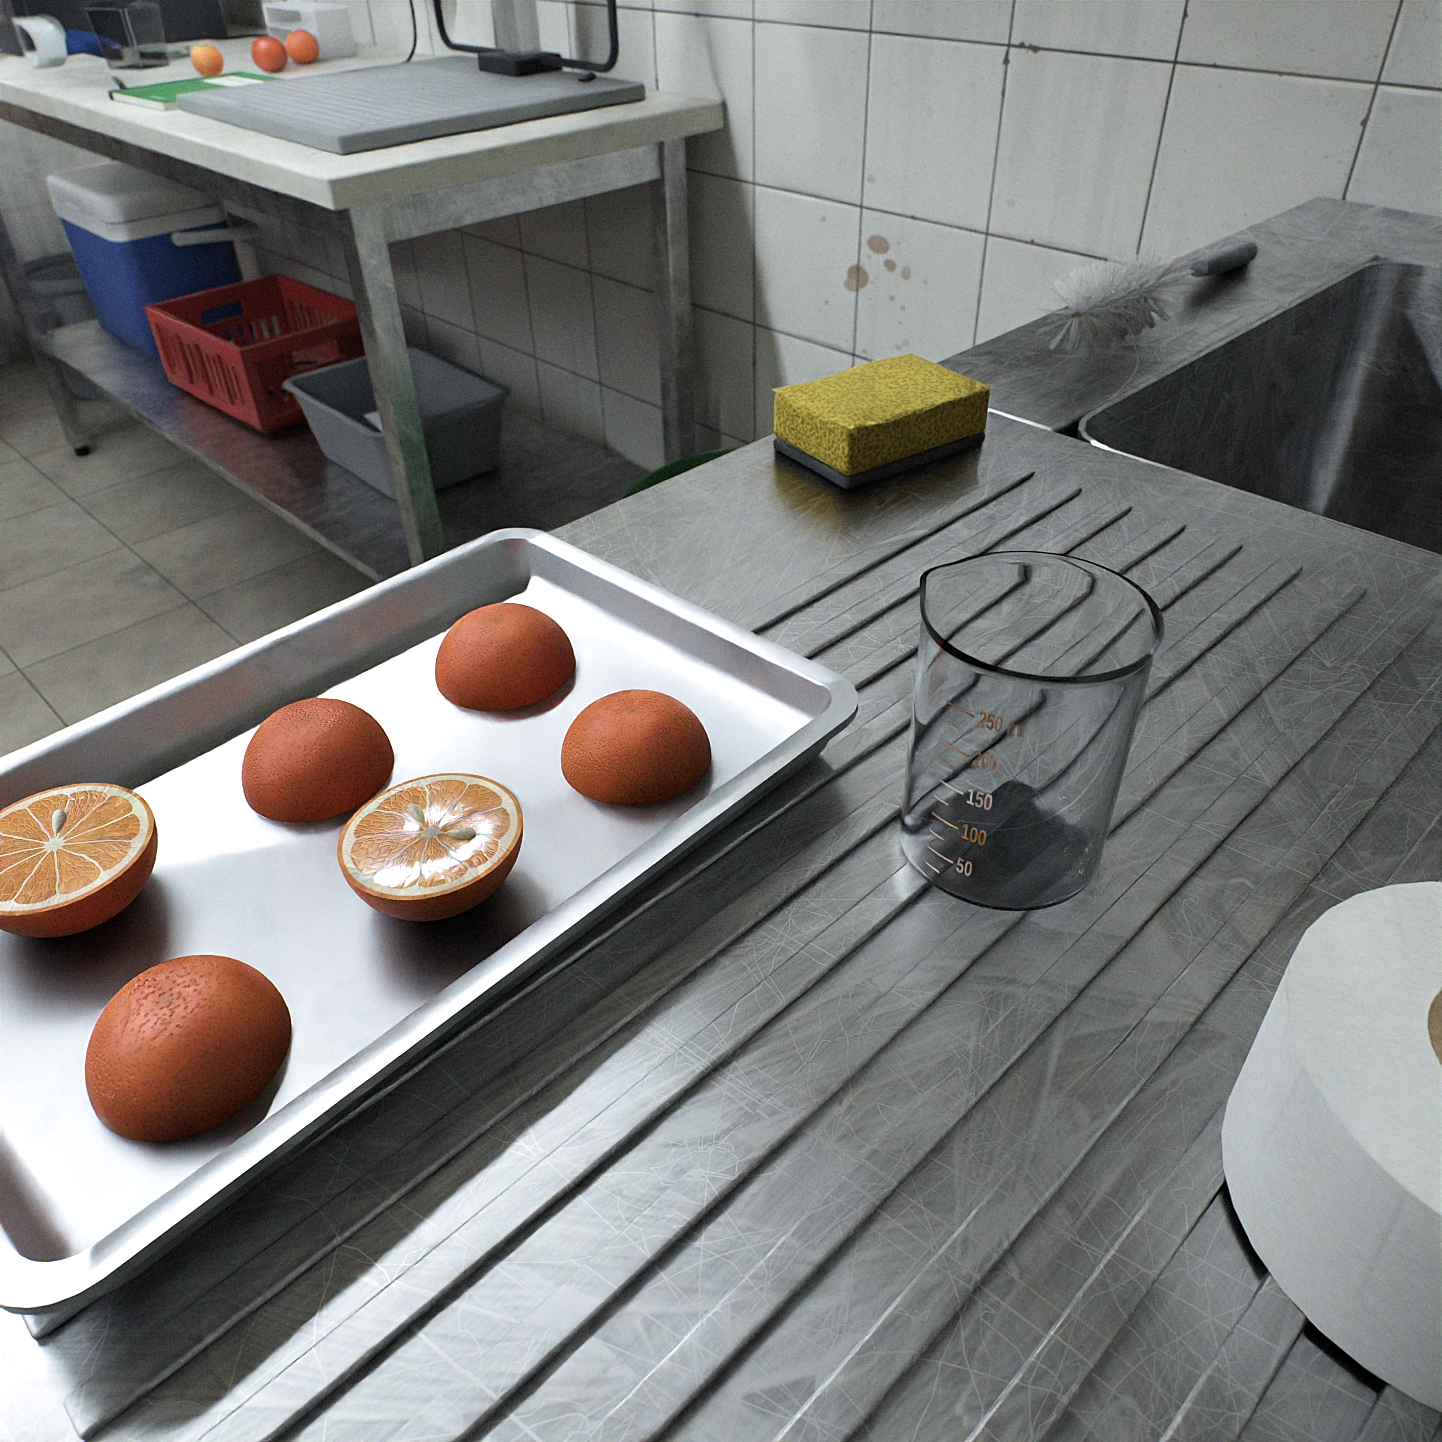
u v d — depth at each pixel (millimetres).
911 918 367
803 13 1419
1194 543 559
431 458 1910
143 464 2775
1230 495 599
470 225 2147
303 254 2698
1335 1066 247
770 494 610
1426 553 548
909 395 622
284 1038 320
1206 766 425
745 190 1617
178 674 2055
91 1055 303
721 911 367
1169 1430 245
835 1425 247
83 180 2424
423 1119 312
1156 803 409
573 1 1694
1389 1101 240
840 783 421
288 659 456
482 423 1942
